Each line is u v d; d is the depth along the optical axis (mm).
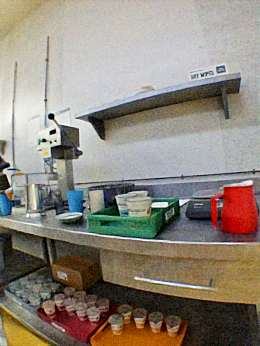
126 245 440
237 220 367
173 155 1116
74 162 1489
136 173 1235
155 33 1131
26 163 1822
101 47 1344
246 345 553
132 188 989
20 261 1564
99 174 1374
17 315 831
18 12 1827
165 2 1081
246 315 722
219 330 672
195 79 877
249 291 334
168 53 1098
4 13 1778
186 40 1038
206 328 701
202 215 521
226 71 803
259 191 837
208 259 351
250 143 909
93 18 1382
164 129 1137
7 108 2031
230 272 356
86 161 1429
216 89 884
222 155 983
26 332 940
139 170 1224
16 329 955
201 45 997
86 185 1436
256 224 366
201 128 1032
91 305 891
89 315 775
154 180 1178
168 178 1135
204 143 1028
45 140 1084
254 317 694
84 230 523
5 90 2073
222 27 926
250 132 906
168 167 1133
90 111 1148
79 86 1453
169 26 1082
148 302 964
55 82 1595
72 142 1060
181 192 1030
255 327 633
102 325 741
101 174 1366
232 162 959
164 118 1134
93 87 1385
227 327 678
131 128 1242
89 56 1402
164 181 1148
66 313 878
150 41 1151
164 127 1136
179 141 1096
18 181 1911
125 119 1261
